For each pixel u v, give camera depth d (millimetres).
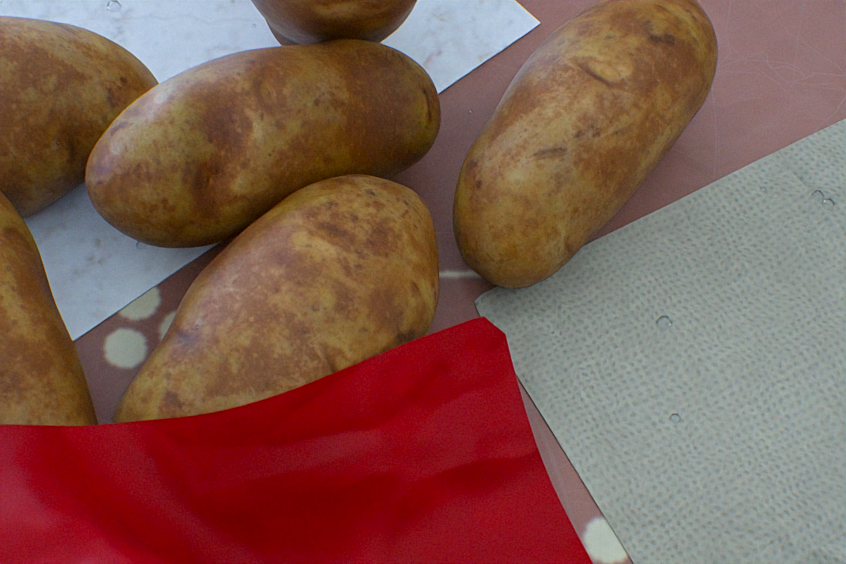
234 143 435
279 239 423
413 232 433
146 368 414
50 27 464
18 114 452
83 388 419
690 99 455
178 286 473
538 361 456
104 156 436
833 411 445
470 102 511
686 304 466
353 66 460
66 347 418
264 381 405
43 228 485
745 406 446
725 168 494
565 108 439
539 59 455
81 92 458
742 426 443
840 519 427
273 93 440
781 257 474
